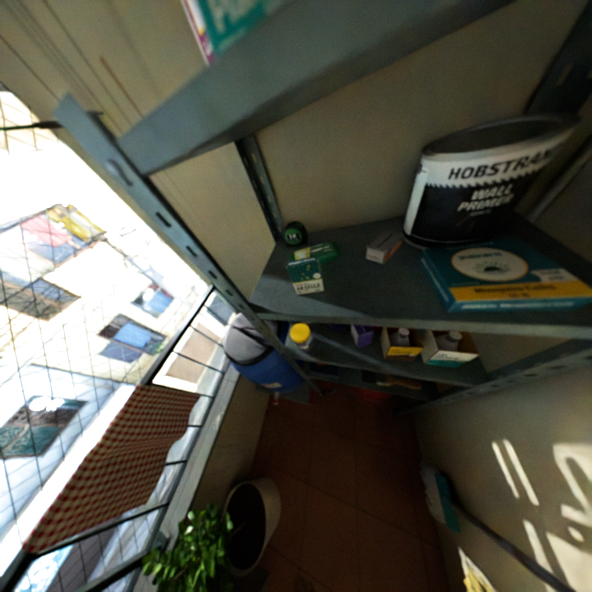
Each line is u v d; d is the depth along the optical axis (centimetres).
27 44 34.2
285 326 82.6
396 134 31.8
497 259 23.0
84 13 29.3
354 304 28.9
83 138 14.3
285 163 39.9
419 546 76.8
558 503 31.8
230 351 75.0
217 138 14.7
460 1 7.1
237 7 10.1
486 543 49.2
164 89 34.6
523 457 38.1
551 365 24.1
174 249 78.0
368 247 32.9
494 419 45.6
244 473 106.6
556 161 29.7
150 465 59.4
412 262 31.0
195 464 78.0
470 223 25.4
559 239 30.8
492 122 25.4
